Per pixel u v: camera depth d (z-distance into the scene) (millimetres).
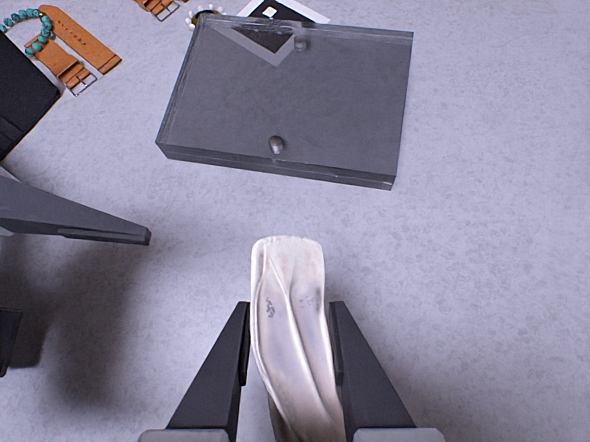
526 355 251
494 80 321
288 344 144
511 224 280
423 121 314
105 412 259
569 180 288
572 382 244
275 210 298
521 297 263
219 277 284
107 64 352
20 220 142
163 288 285
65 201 147
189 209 304
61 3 390
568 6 341
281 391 137
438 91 322
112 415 258
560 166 292
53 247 302
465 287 268
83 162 326
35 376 271
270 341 141
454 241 279
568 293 262
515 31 336
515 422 239
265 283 144
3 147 328
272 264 147
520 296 263
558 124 304
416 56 335
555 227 277
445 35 340
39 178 324
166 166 318
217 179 311
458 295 267
